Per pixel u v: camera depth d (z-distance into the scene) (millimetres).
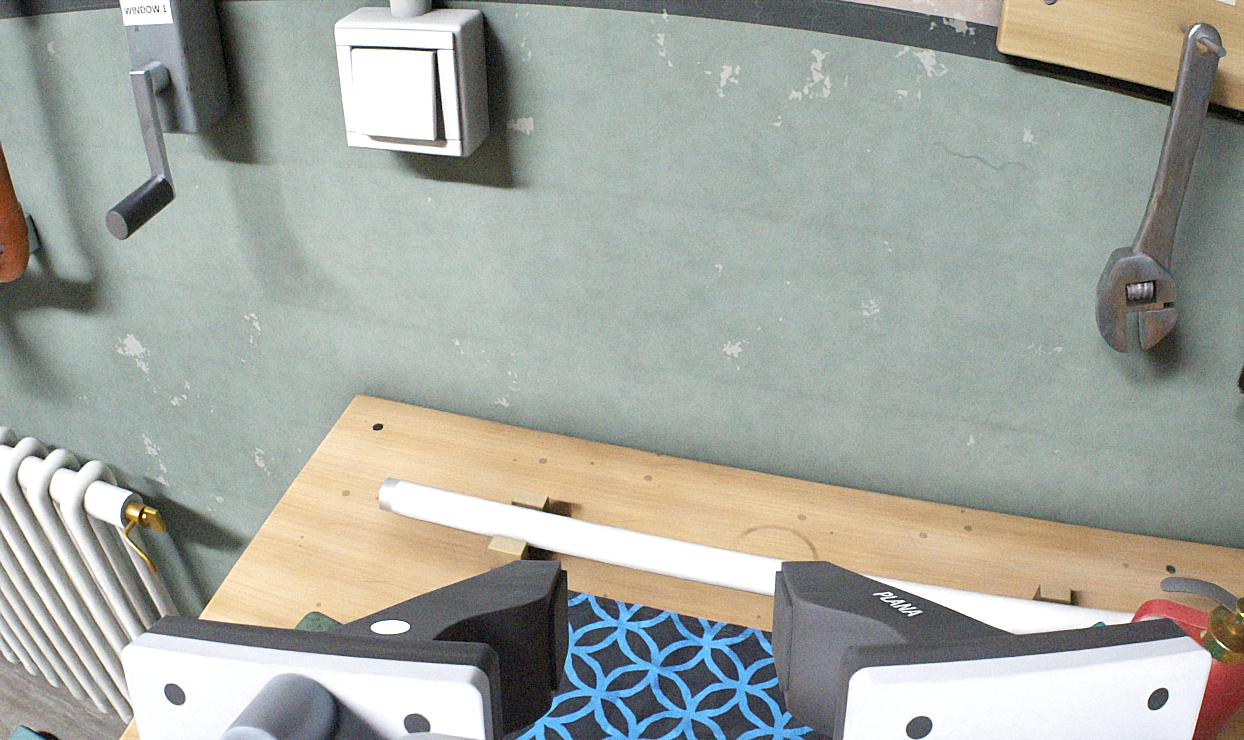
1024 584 627
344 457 739
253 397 860
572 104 593
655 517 691
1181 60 409
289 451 892
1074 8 448
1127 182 511
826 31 518
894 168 557
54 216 797
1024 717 86
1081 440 631
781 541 670
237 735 78
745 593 632
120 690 1280
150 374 891
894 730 87
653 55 558
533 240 665
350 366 794
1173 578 471
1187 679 84
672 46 551
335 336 778
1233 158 476
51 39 671
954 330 611
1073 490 660
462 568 650
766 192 593
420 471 728
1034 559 646
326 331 777
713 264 636
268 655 93
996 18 481
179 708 92
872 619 129
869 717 87
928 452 678
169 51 589
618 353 704
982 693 86
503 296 702
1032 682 85
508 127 616
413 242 695
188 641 94
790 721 547
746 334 662
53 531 929
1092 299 565
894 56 515
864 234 590
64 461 934
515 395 759
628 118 589
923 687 86
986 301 591
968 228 565
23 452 934
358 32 552
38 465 927
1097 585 621
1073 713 85
